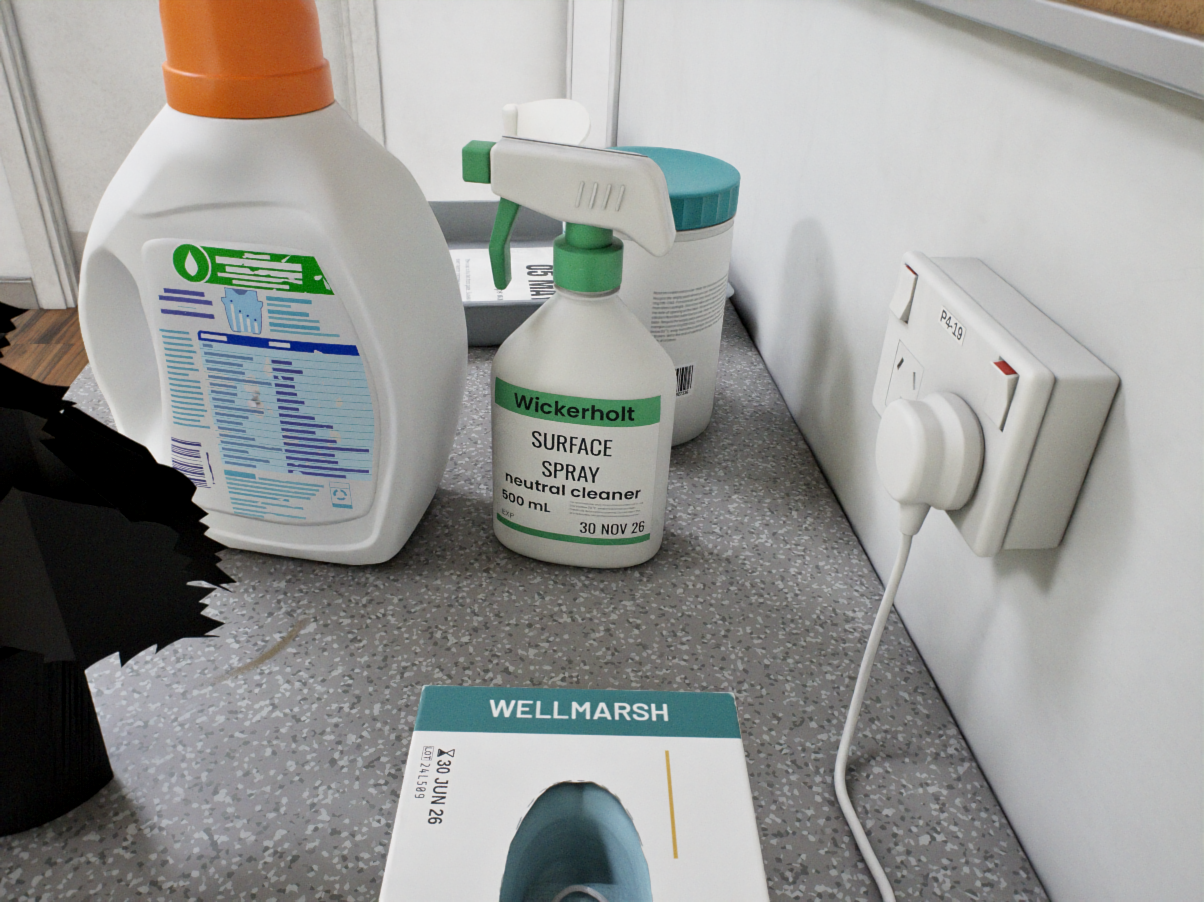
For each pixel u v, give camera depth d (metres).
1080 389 0.313
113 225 0.417
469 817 0.276
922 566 0.465
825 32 0.592
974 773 0.403
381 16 2.556
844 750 0.400
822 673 0.450
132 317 0.491
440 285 0.471
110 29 2.561
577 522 0.491
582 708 0.313
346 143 0.423
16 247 2.783
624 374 0.451
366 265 0.410
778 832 0.374
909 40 0.472
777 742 0.413
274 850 0.358
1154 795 0.300
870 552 0.531
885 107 0.502
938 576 0.448
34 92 2.624
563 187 0.420
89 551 0.301
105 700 0.417
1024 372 0.311
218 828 0.365
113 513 0.299
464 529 0.534
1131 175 0.308
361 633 0.460
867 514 0.535
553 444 0.469
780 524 0.551
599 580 0.501
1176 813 0.291
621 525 0.491
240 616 0.466
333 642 0.454
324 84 0.416
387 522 0.474
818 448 0.616
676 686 0.439
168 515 0.344
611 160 0.414
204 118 0.396
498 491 0.502
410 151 2.747
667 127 1.147
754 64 0.756
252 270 0.411
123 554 0.307
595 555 0.501
